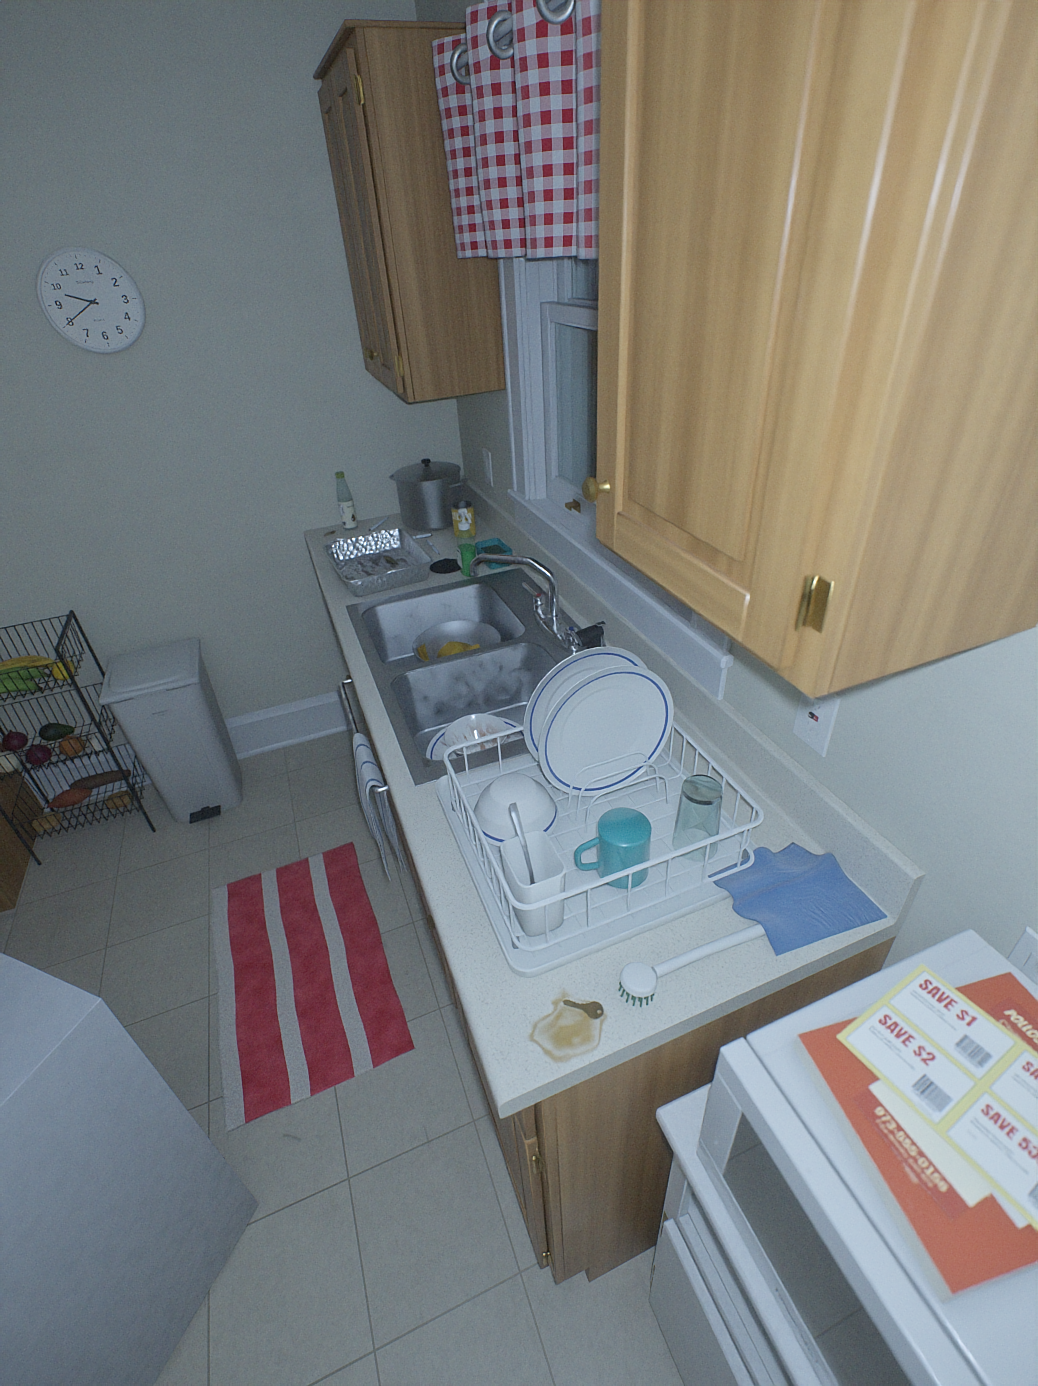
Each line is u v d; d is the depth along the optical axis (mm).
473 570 1666
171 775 2352
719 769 1055
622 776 1160
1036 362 485
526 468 1881
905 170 399
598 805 1166
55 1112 943
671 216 580
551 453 1829
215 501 2250
